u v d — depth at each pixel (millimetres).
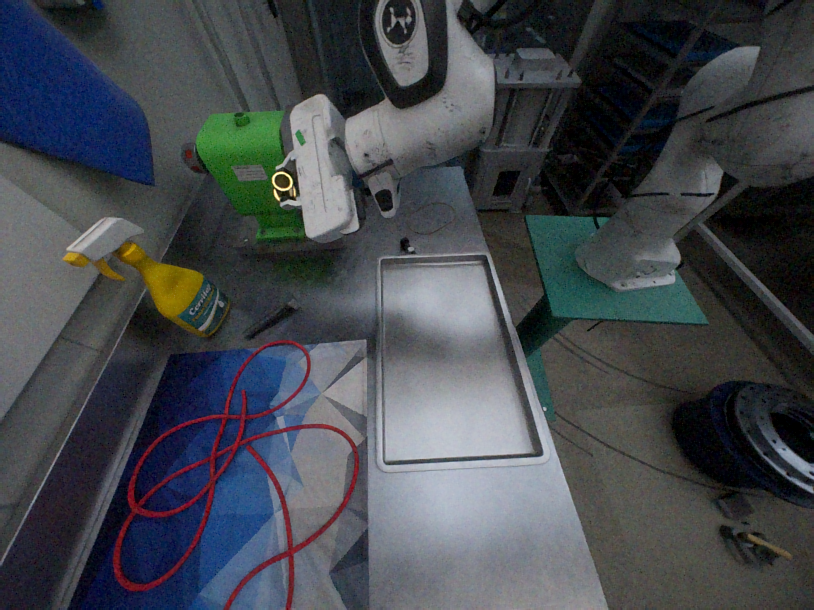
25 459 352
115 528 403
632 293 616
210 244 715
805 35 287
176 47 670
